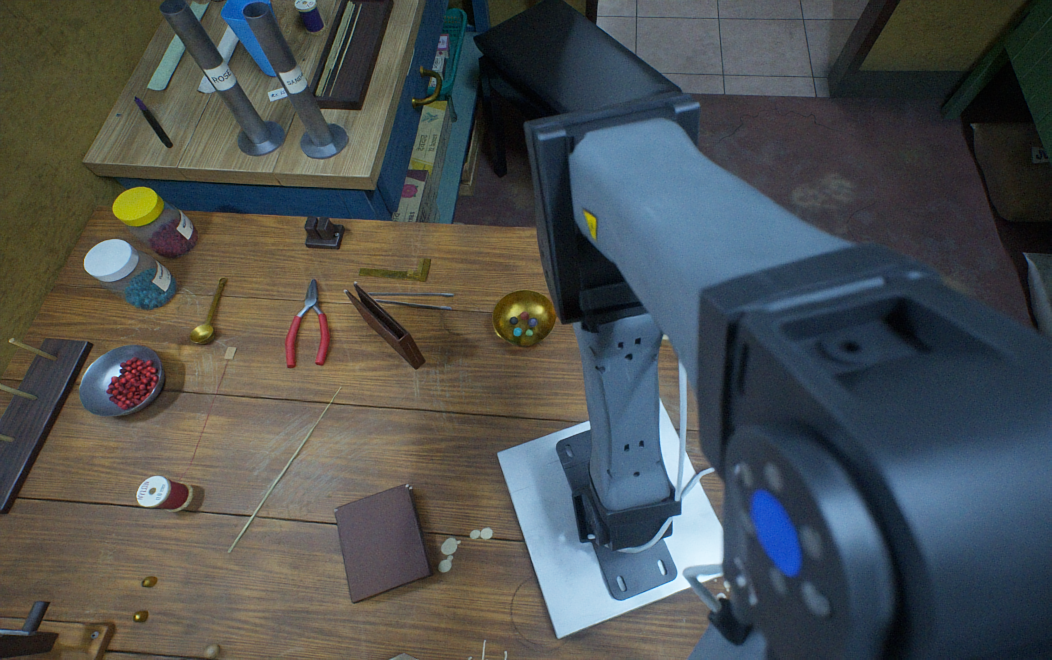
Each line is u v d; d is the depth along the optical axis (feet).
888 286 0.419
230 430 2.202
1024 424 0.299
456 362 2.293
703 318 0.467
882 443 0.300
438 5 3.605
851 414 0.318
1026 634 0.292
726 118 6.373
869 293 0.415
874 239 5.578
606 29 7.125
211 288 2.498
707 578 1.851
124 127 2.727
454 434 2.160
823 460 0.320
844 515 0.299
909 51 5.872
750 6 7.204
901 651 0.312
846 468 0.314
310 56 2.908
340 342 2.354
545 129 0.869
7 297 2.354
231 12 2.622
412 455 2.130
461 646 1.842
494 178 6.115
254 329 2.398
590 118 0.896
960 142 6.074
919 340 0.403
